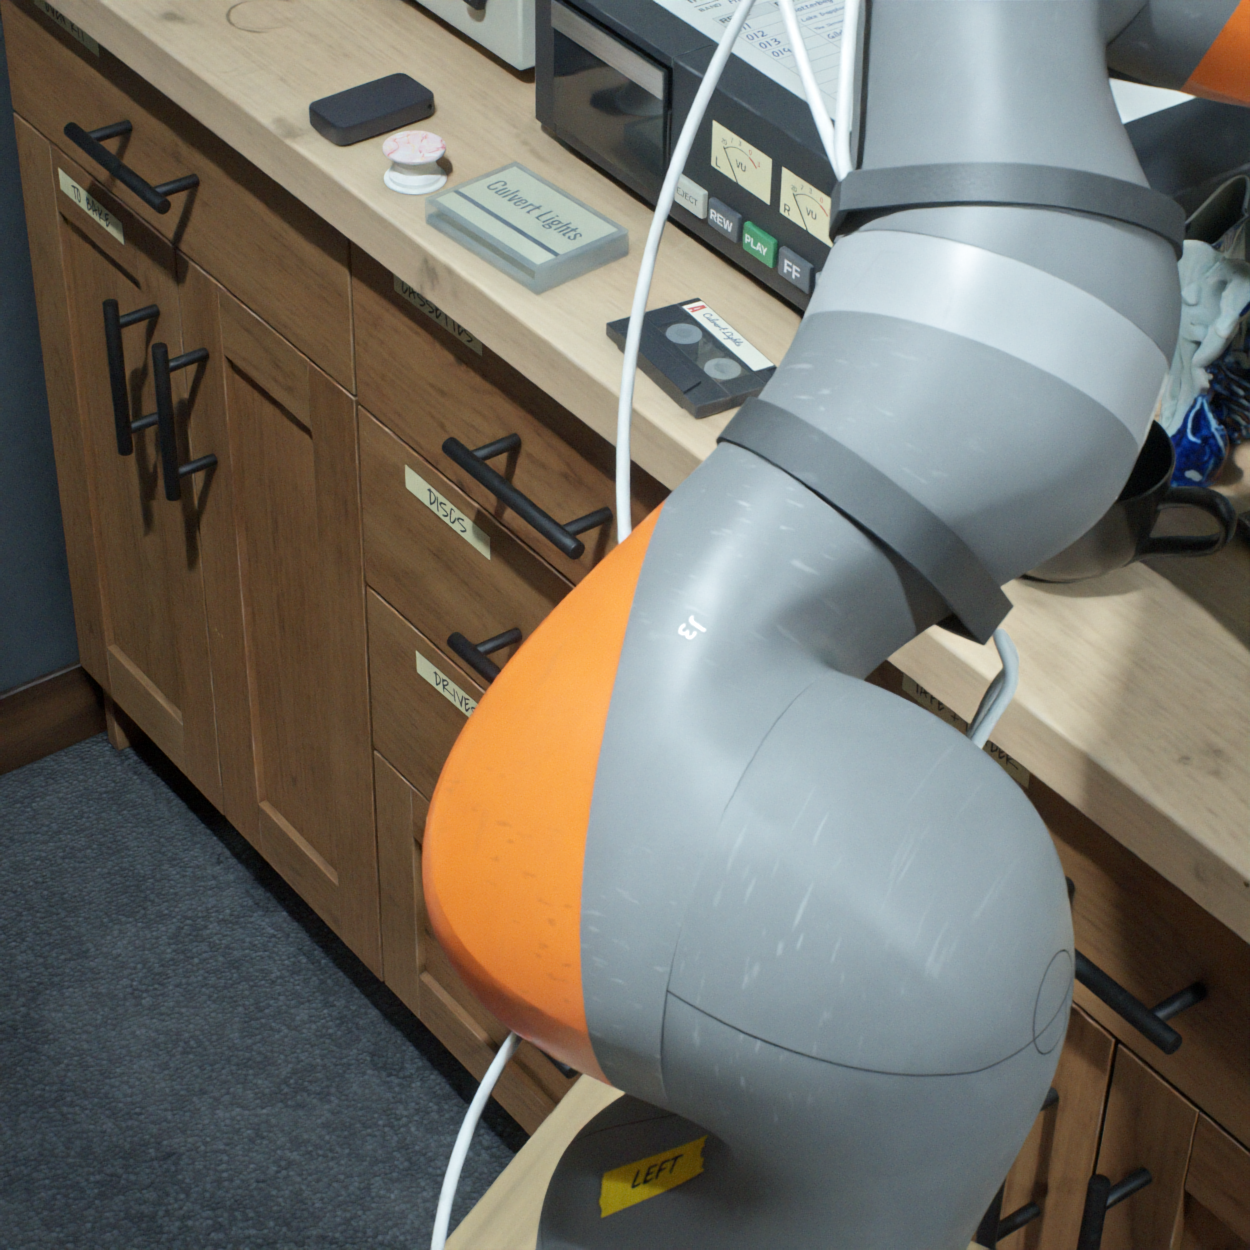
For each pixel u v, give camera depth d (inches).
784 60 69.79
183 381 89.54
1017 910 40.68
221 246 83.86
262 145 77.20
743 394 66.73
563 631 42.84
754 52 70.07
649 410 66.77
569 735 41.61
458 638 77.19
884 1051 40.01
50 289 95.54
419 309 75.63
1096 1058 63.26
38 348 99.16
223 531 91.27
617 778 40.90
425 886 43.29
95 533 100.52
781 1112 40.81
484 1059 89.90
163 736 102.18
